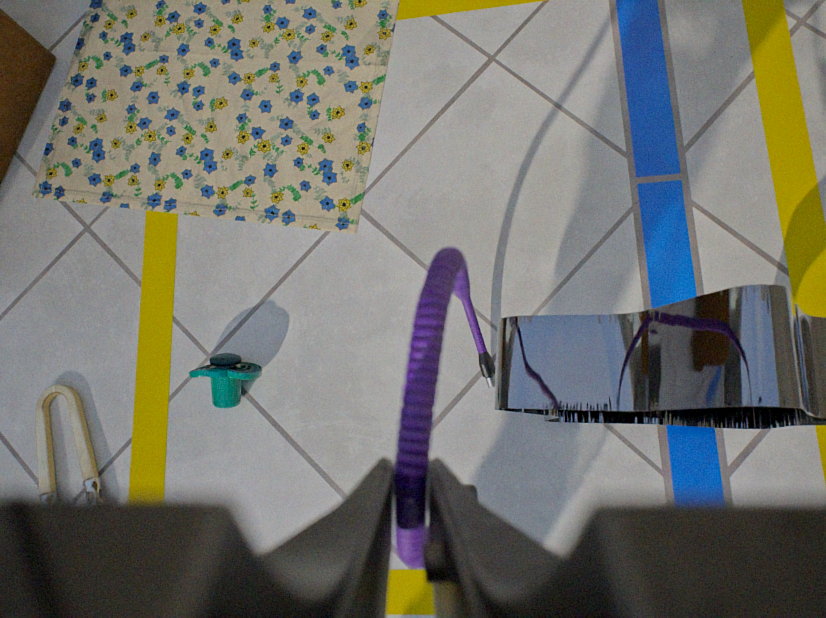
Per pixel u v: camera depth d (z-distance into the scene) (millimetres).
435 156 536
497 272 506
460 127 539
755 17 518
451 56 554
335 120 558
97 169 587
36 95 610
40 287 570
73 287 565
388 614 464
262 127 568
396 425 493
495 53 548
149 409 528
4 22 559
